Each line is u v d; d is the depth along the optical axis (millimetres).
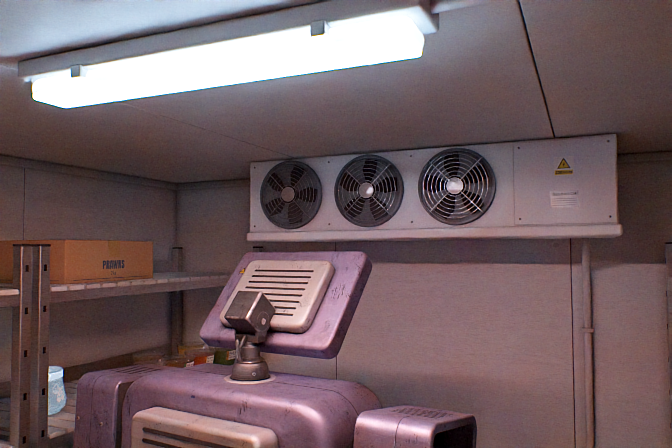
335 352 1063
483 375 1977
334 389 1016
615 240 1829
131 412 1120
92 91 860
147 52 798
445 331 2035
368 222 1751
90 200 2089
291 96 1125
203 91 1086
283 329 1105
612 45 855
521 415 1923
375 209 1719
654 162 1793
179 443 979
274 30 718
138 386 1116
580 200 1513
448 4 668
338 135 1506
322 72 975
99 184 2130
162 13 731
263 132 1462
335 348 1061
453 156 1643
